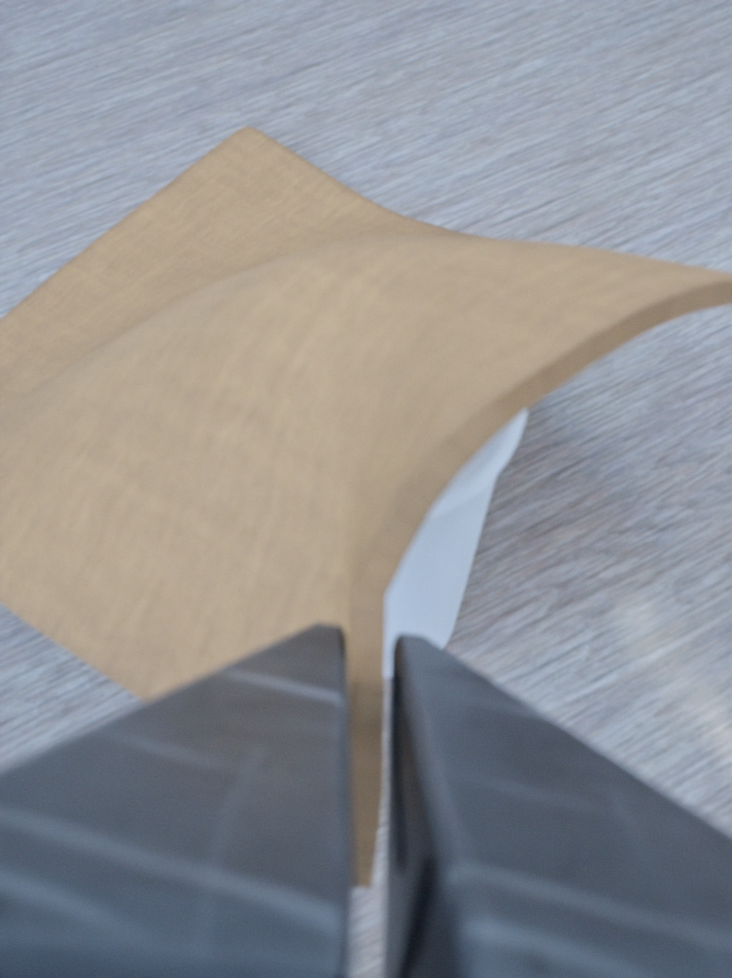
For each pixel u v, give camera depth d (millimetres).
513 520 264
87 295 303
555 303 107
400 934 64
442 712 75
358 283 125
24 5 390
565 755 69
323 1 383
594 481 269
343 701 75
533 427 279
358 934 215
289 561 116
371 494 105
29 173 341
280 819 52
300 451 117
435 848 54
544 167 331
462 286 117
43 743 240
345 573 108
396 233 297
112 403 145
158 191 328
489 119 345
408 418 104
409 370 109
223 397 125
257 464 120
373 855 92
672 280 112
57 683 247
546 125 342
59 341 285
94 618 125
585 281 112
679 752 232
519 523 264
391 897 71
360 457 111
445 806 57
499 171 331
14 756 238
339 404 116
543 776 64
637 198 322
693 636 246
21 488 148
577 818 58
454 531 140
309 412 118
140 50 373
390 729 90
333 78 359
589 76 354
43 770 54
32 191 337
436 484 90
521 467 273
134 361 149
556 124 342
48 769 54
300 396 119
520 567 257
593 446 275
